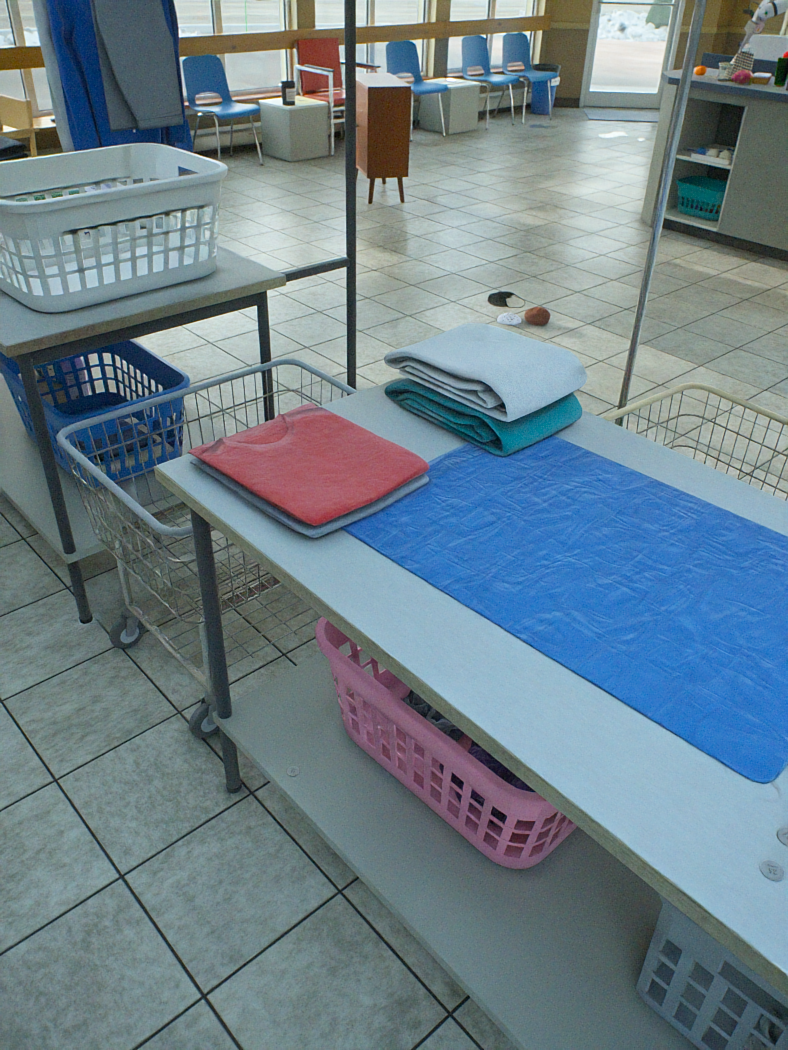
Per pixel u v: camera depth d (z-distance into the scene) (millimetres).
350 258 2609
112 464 2607
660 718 1040
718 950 1171
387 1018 1574
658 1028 1337
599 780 966
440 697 1066
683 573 1274
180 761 2043
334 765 1740
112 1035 1539
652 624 1179
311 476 1410
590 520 1383
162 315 2123
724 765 987
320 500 1336
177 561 1746
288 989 1613
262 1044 1533
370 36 7758
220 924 1714
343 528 1351
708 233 5582
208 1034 1544
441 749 1460
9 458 2689
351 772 1726
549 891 1523
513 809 1413
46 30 3097
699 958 1220
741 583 1258
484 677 1094
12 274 2249
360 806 1660
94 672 2277
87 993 1598
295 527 1315
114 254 2065
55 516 2229
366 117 5825
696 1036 1299
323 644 1638
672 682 1089
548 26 9145
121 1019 1562
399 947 1684
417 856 1574
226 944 1681
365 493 1368
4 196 2180
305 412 1599
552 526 1367
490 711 1047
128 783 1988
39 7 3053
